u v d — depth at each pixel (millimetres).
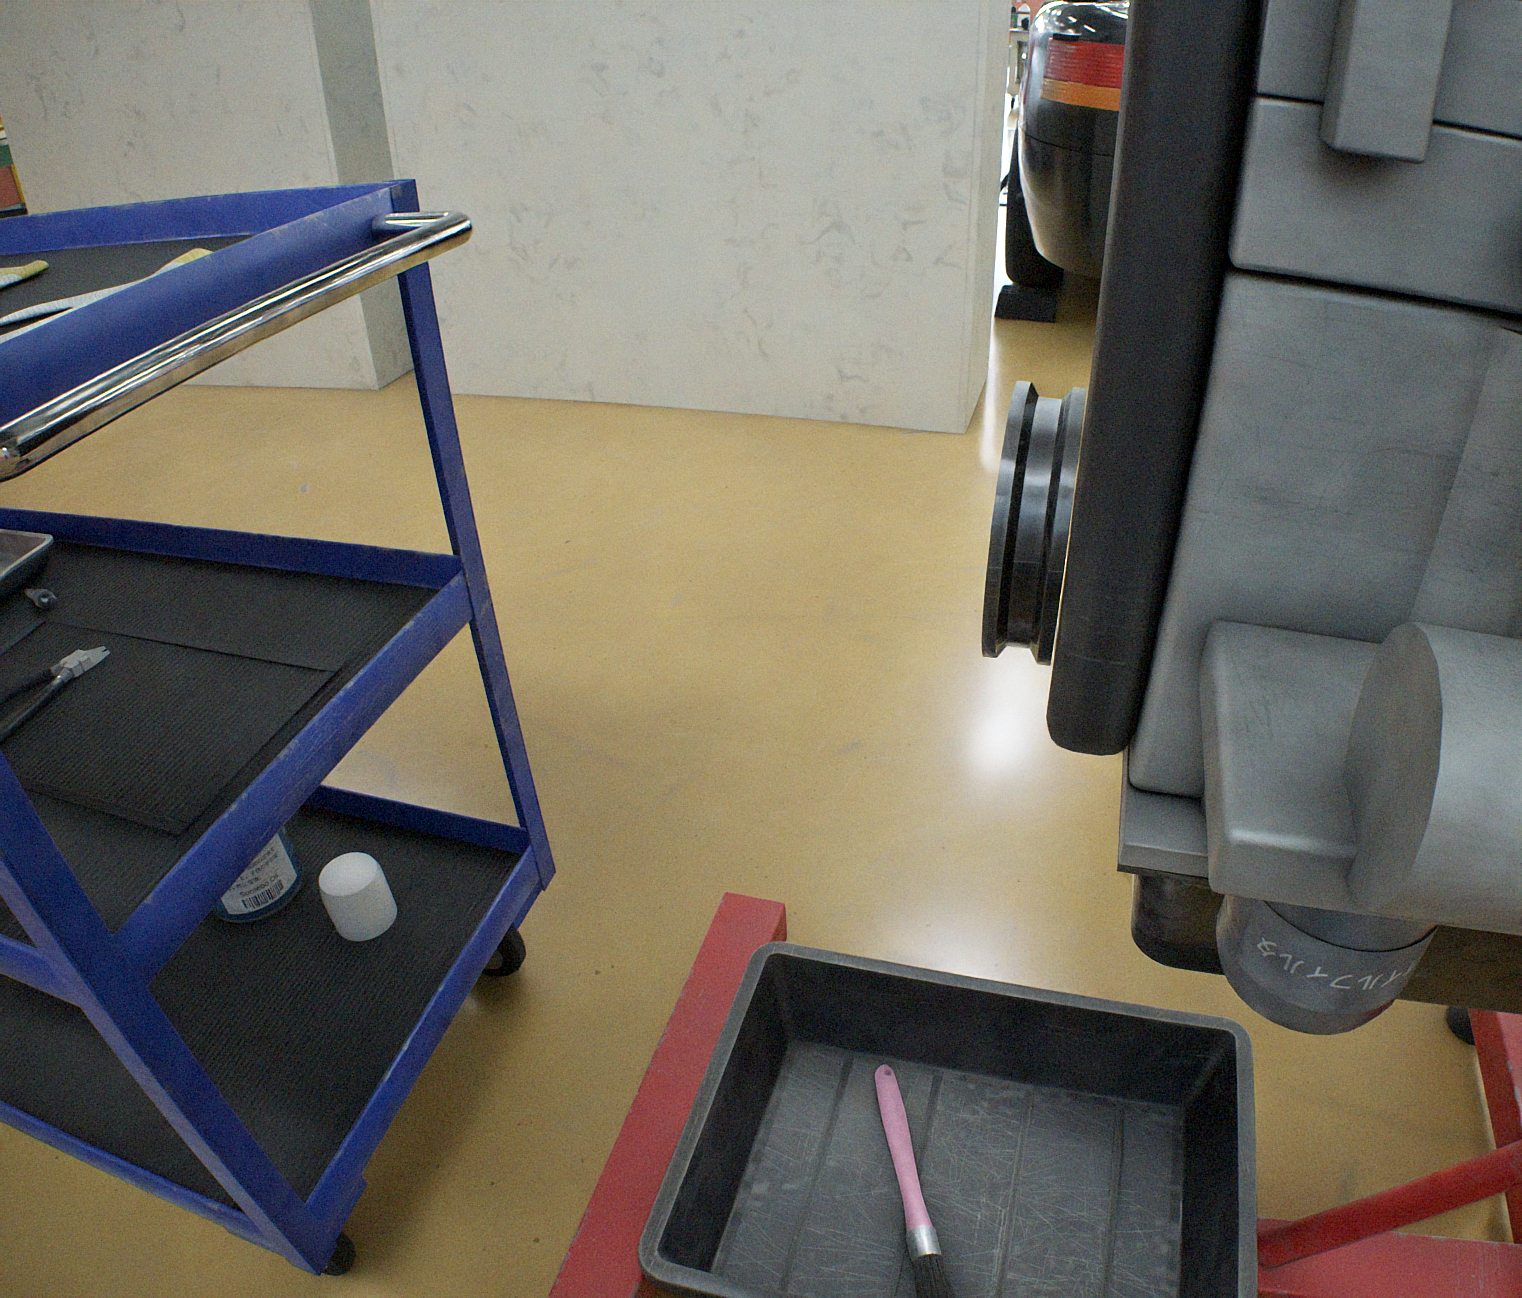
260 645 818
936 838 1357
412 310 713
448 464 797
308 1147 793
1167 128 260
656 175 2223
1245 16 240
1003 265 3821
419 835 1102
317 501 2160
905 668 1665
